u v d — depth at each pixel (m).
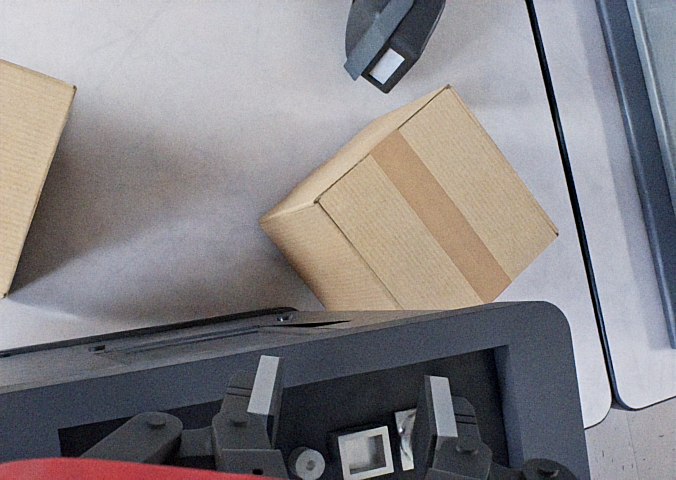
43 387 0.263
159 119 0.575
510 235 0.532
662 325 0.689
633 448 1.738
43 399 0.263
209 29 0.589
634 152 0.682
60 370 0.357
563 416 0.319
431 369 0.314
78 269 0.552
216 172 0.584
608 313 0.674
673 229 0.686
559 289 0.661
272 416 0.236
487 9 0.658
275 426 0.254
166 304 0.568
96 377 0.269
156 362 0.292
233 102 0.591
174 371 0.276
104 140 0.562
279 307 0.575
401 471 0.308
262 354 0.285
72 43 0.560
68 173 0.554
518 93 0.661
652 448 1.752
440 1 0.559
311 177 0.581
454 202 0.521
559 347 0.320
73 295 0.550
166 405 0.274
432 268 0.514
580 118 0.677
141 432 0.218
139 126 0.570
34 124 0.447
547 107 0.668
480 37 0.654
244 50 0.596
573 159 0.673
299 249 0.559
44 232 0.547
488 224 0.527
